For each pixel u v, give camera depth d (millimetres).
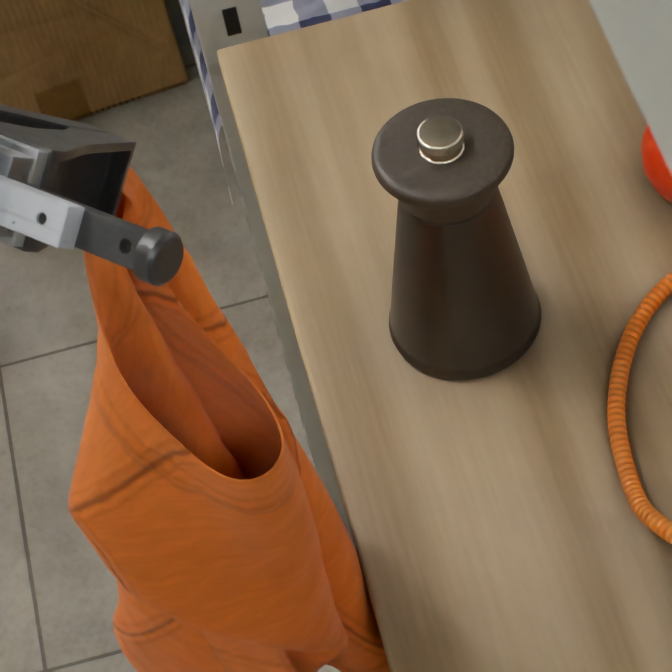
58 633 1578
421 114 716
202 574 626
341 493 750
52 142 466
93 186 531
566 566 715
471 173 694
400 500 743
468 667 695
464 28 897
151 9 1860
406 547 730
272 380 1706
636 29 170
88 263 549
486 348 761
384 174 700
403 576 722
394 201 837
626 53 176
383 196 840
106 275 557
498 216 724
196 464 586
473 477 745
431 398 770
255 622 645
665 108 167
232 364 584
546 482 739
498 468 746
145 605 736
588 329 781
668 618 696
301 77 892
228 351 595
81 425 1705
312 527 625
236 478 633
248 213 1167
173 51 1911
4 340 1777
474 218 713
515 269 748
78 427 1704
